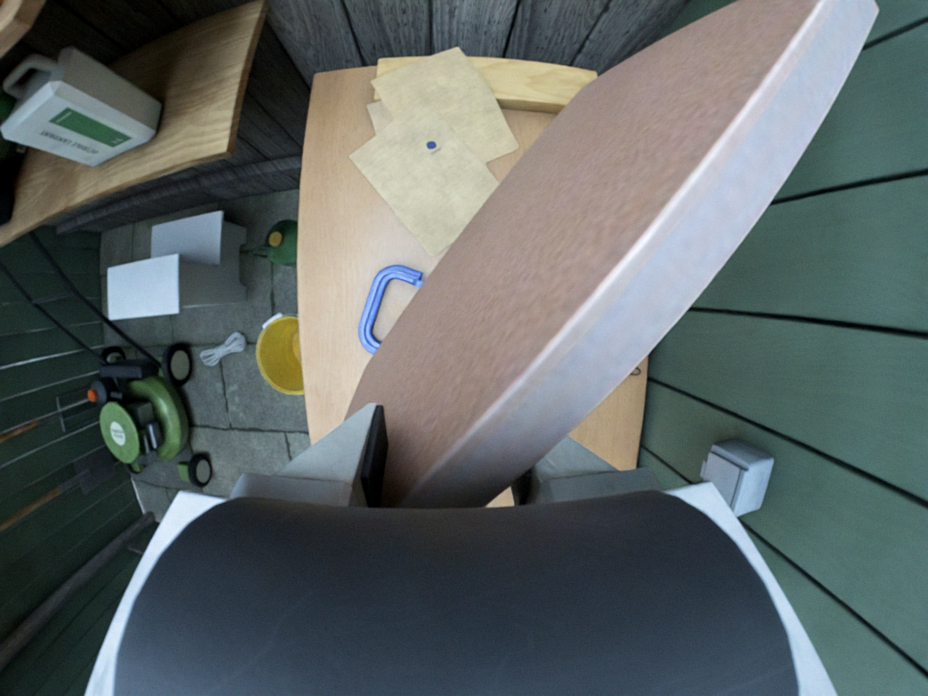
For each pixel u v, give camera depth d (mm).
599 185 84
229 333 1350
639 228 56
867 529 163
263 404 1409
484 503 79
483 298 114
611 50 490
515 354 72
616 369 65
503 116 505
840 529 195
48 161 270
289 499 59
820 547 214
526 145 531
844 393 220
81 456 1012
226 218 1276
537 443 72
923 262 124
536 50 520
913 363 141
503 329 84
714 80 57
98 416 1129
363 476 77
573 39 474
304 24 387
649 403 617
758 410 345
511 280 100
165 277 832
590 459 80
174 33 279
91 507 992
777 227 298
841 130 176
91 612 606
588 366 64
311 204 512
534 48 514
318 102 485
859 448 194
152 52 278
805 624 194
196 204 1210
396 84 456
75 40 161
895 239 150
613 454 622
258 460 1440
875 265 177
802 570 231
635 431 620
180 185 913
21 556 447
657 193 57
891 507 143
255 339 1367
